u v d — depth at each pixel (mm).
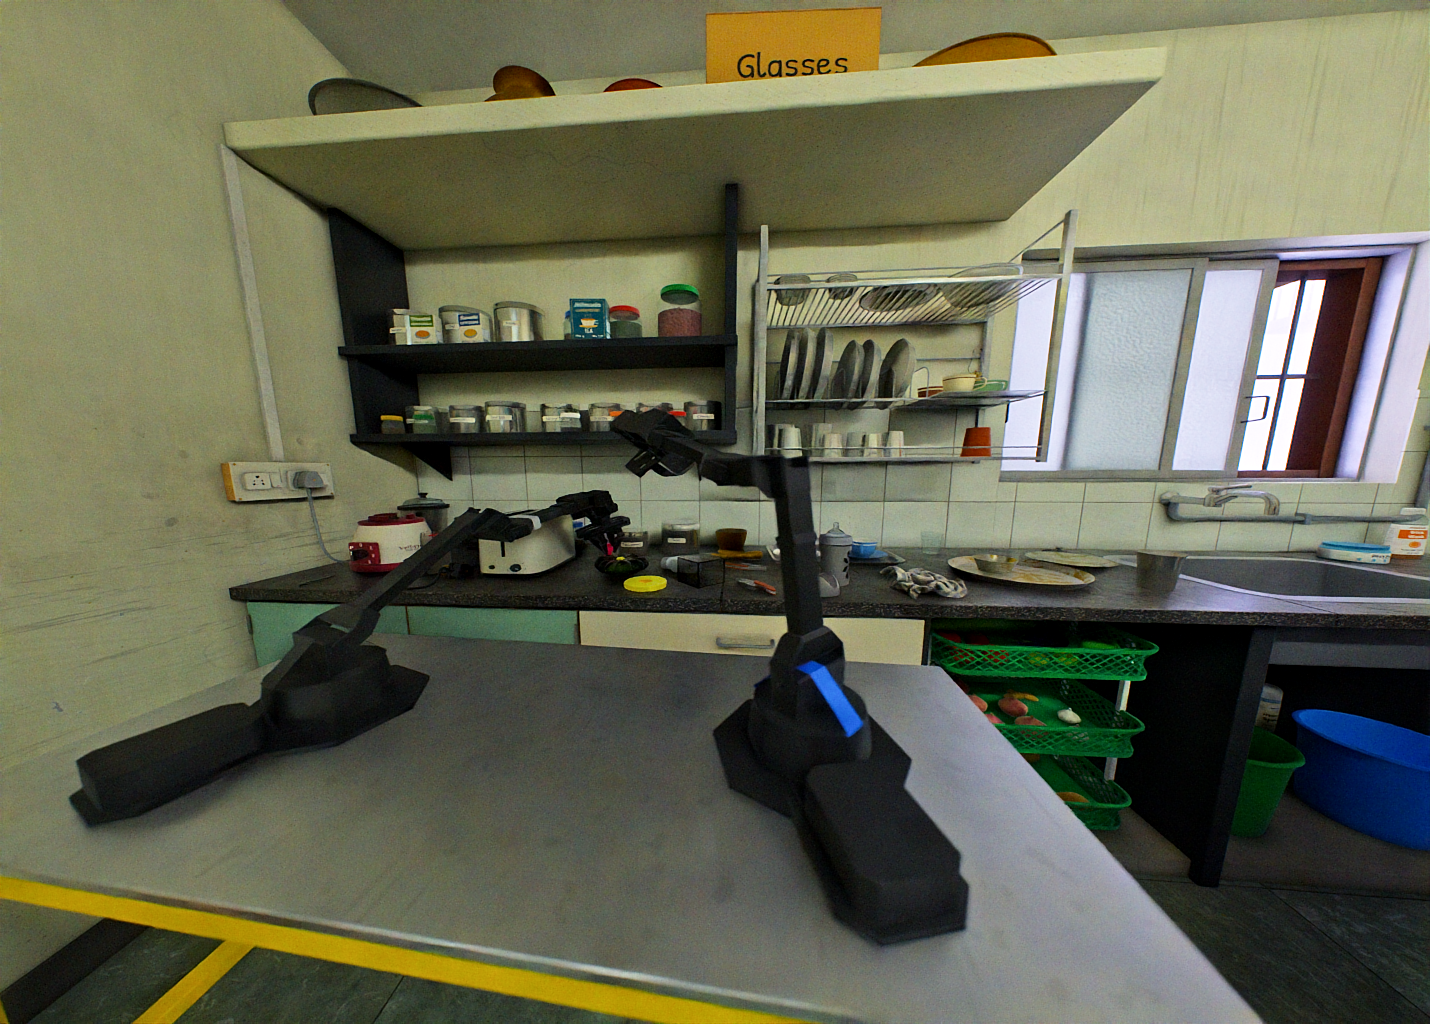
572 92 1245
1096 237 1191
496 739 499
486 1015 673
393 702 567
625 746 486
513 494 1454
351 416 1227
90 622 734
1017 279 955
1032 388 1338
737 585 929
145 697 803
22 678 664
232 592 923
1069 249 935
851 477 1348
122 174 767
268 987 710
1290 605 783
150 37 802
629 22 1079
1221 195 1150
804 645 435
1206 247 1202
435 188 1052
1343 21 1070
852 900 301
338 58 1171
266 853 352
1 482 644
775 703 450
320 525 1138
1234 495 1102
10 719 653
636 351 1146
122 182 767
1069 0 1032
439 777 438
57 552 697
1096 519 1305
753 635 849
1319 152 1117
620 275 1315
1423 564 1106
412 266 1365
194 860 346
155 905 324
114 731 516
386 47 1141
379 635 812
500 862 343
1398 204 1120
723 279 1292
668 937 288
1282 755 957
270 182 1010
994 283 1024
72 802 399
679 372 1347
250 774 443
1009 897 314
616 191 1065
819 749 409
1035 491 1307
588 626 877
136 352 787
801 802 395
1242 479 1318
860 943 284
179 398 848
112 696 760
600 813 391
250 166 968
